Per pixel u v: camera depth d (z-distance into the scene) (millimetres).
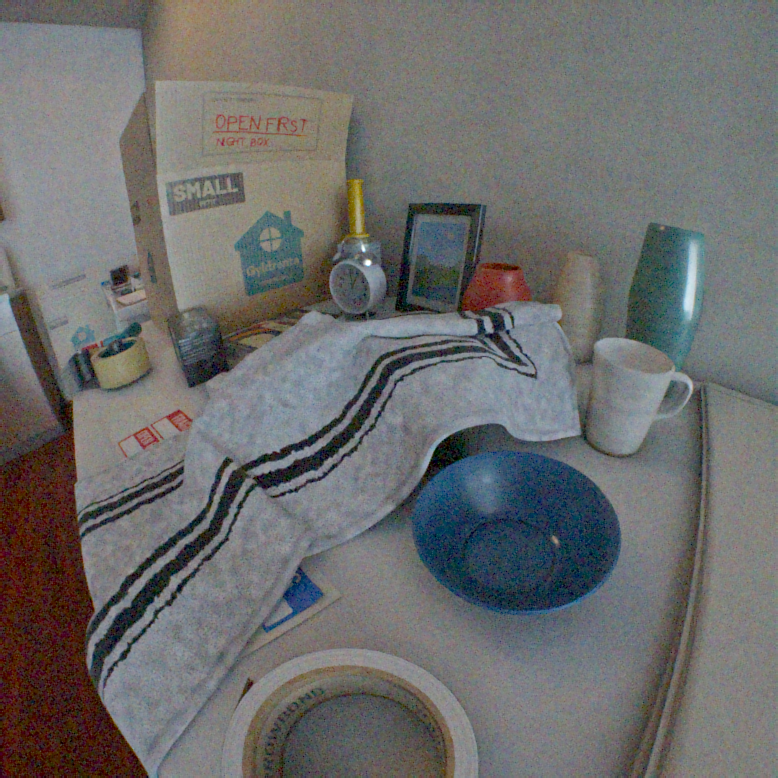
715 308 368
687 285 298
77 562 919
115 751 452
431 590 206
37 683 534
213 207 541
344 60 617
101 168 1687
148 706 121
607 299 494
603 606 174
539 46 370
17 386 1335
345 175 723
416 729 128
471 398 240
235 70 899
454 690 145
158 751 103
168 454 324
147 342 666
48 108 1274
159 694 128
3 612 679
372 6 501
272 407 301
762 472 217
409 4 455
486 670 154
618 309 486
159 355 590
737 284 332
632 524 227
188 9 950
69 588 820
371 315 676
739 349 358
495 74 441
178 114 407
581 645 155
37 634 652
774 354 319
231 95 447
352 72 622
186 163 470
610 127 370
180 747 110
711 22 213
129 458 318
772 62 193
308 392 311
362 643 175
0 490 1185
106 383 463
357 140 706
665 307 320
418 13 456
